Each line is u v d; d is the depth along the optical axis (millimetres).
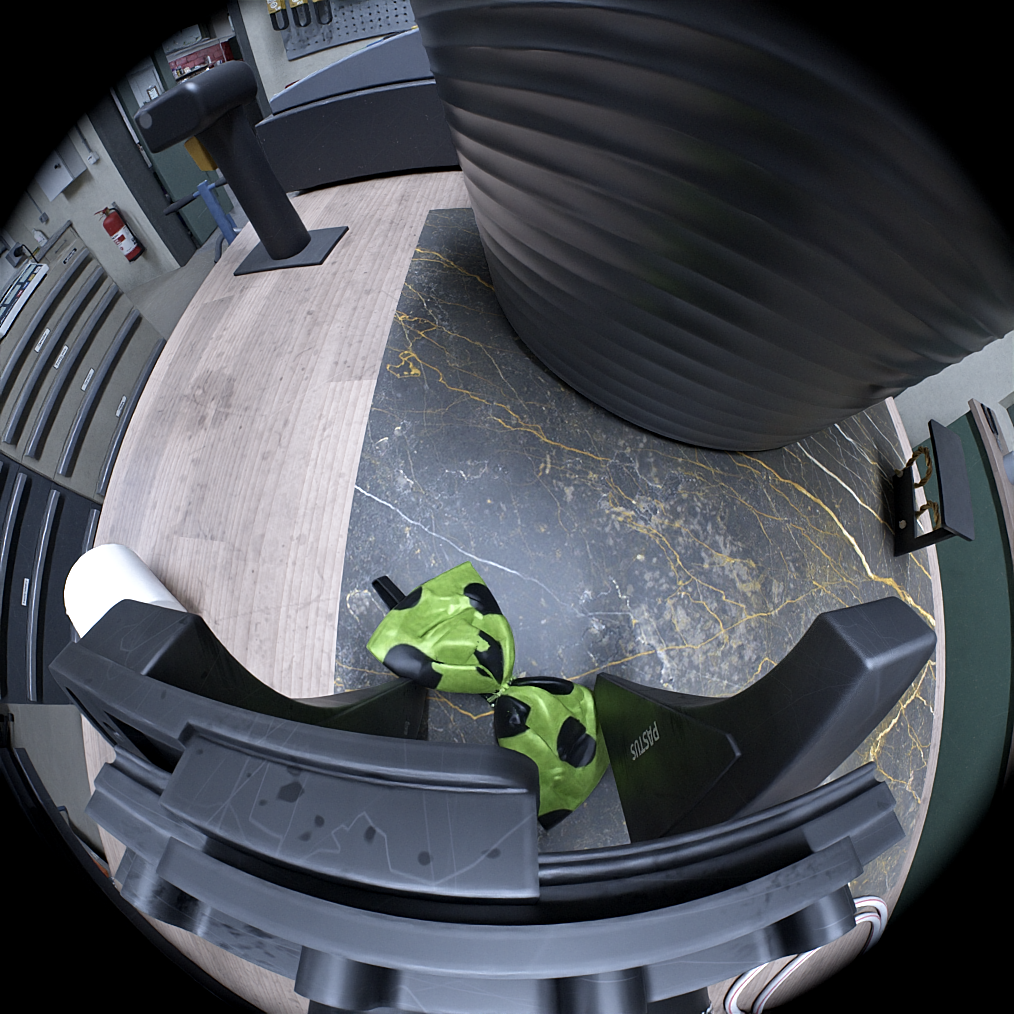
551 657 157
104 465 870
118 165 799
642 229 80
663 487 182
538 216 101
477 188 119
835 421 134
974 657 512
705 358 113
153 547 171
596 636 159
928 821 414
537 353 191
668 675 153
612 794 135
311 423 196
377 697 88
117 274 1562
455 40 51
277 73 763
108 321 768
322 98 204
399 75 195
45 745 690
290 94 188
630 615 162
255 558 171
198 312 239
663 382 139
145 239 1408
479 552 172
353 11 551
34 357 481
